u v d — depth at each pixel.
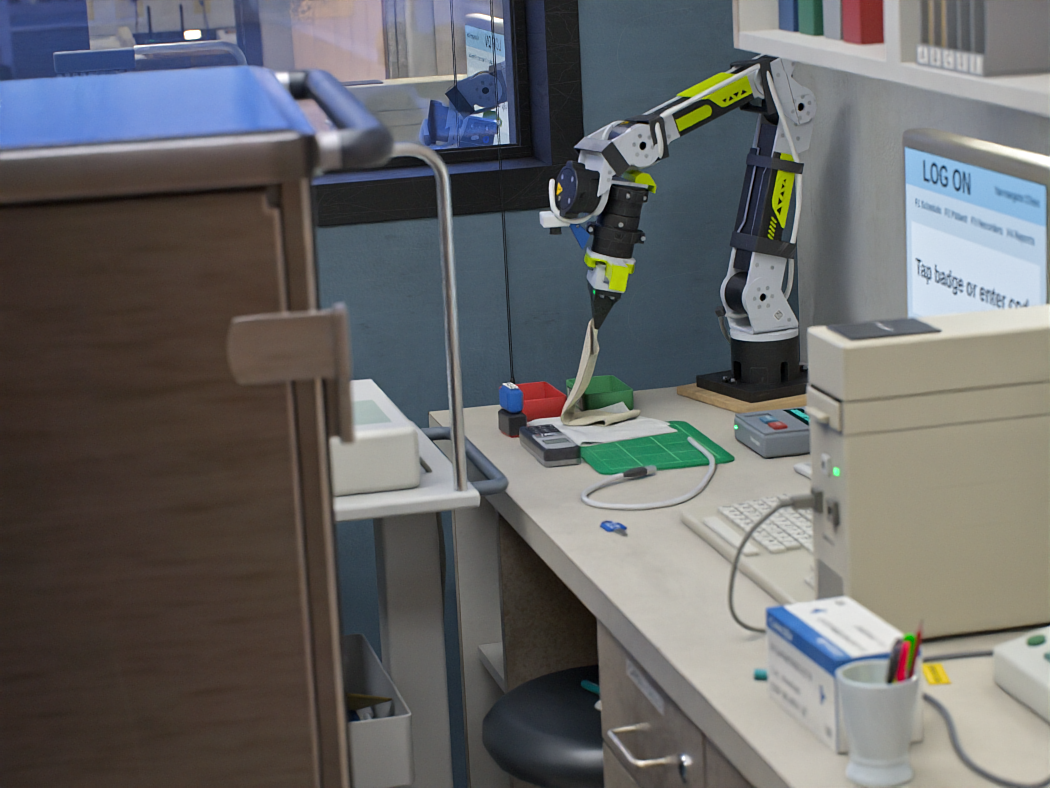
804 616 2.251
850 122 3.494
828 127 3.581
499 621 3.587
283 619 1.919
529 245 3.663
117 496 1.879
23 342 1.844
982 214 2.664
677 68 3.663
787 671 2.245
